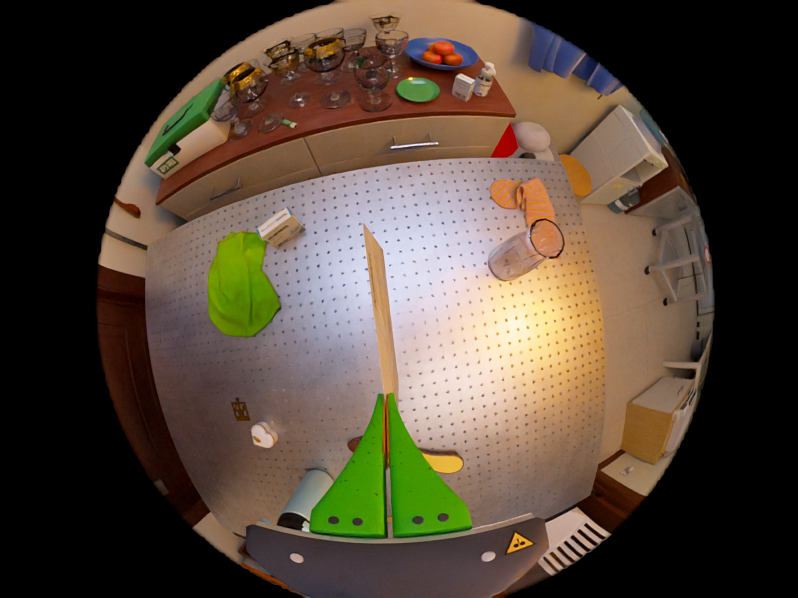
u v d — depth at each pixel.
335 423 0.568
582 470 0.571
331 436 0.566
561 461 0.573
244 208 0.595
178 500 0.488
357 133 0.616
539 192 0.613
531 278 0.601
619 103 0.684
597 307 0.602
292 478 0.554
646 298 1.508
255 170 0.648
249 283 0.567
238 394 0.565
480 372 0.593
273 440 0.532
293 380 0.572
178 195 0.578
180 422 0.548
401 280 0.593
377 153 0.732
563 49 0.397
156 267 0.577
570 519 0.935
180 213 0.682
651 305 1.506
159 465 0.560
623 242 1.528
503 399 0.581
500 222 0.608
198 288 0.578
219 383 0.564
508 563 0.056
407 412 0.575
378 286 0.222
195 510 0.526
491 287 0.597
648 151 0.651
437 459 0.542
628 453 1.298
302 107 0.560
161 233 0.850
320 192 0.602
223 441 0.553
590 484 0.570
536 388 0.585
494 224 0.607
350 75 0.572
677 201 0.981
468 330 0.590
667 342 1.494
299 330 0.580
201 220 0.590
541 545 0.061
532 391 0.584
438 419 0.575
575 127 1.124
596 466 0.572
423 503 0.097
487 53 0.649
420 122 0.609
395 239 0.598
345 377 0.576
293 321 0.581
